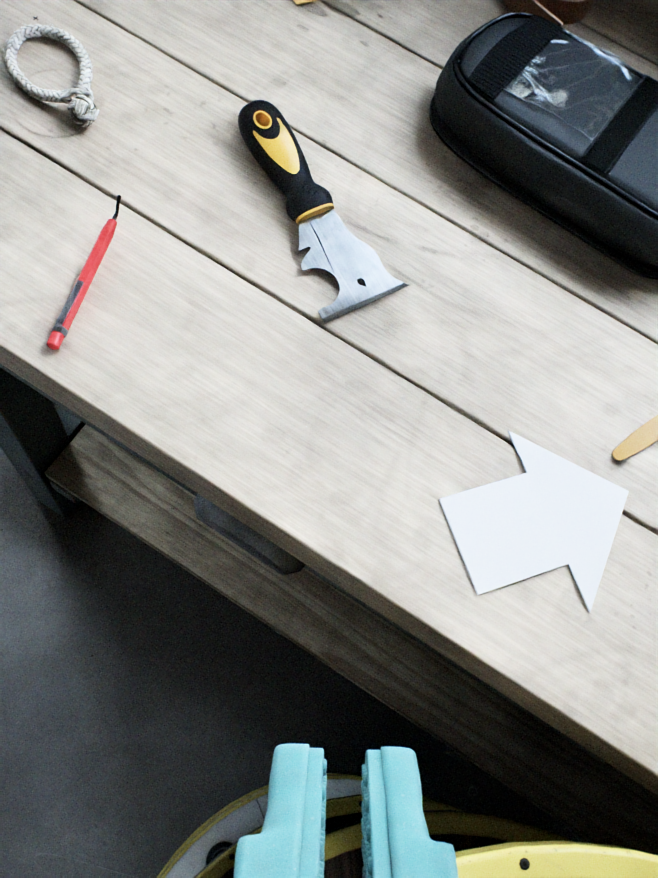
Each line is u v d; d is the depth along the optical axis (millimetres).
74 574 1297
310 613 1089
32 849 1131
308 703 1267
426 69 685
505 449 543
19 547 1302
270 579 1100
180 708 1236
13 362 534
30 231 559
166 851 1154
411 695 1064
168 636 1278
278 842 137
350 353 556
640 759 470
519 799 1254
